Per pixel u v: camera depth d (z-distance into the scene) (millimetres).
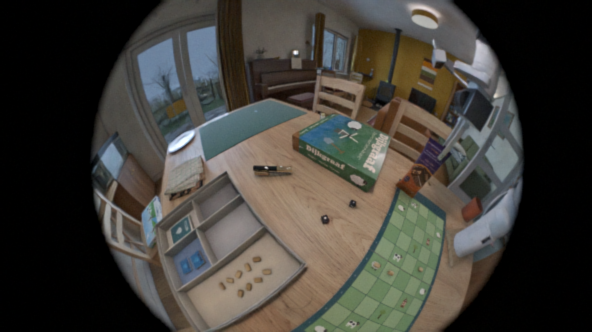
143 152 710
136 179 499
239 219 233
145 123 671
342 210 288
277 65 1539
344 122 496
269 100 897
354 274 173
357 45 2510
